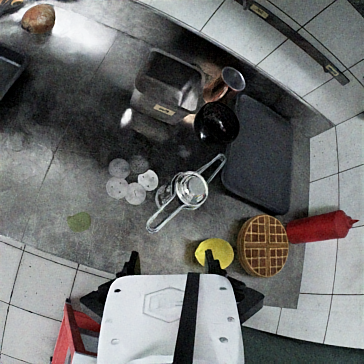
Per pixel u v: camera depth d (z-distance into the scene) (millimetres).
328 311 634
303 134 953
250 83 794
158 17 636
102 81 636
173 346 138
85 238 528
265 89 799
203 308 173
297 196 844
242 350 142
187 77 680
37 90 554
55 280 1211
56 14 622
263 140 831
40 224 493
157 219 610
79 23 648
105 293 222
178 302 181
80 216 519
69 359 866
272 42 644
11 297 1081
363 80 644
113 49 675
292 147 867
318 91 755
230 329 153
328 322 615
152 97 569
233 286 226
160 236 602
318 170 890
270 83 769
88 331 996
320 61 634
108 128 613
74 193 541
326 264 715
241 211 722
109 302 181
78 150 568
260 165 795
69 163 552
